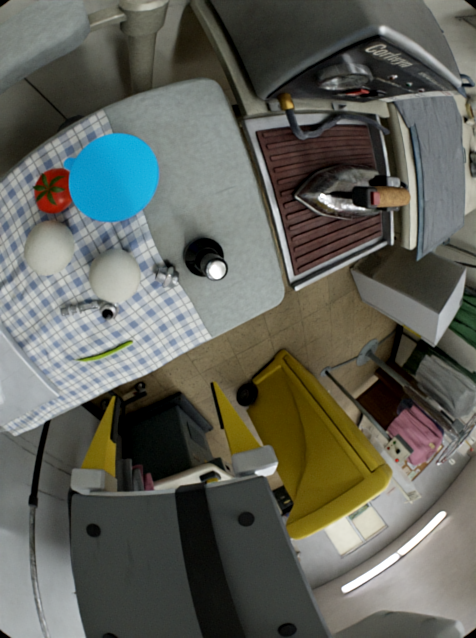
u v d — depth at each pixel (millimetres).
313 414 1306
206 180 259
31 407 286
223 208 287
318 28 63
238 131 242
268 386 1699
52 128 305
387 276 1364
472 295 1144
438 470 3210
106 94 306
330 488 941
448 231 557
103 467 80
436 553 875
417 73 73
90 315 285
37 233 165
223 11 89
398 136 334
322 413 1255
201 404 1785
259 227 319
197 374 1605
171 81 380
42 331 261
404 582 759
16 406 270
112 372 343
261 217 312
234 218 299
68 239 198
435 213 477
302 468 1141
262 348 1714
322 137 284
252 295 374
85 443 1066
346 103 245
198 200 269
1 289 202
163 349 359
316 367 2137
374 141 312
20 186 158
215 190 270
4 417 265
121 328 314
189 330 360
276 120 257
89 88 241
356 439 1022
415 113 279
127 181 156
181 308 336
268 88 176
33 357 269
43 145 147
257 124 253
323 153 304
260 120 251
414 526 2348
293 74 134
